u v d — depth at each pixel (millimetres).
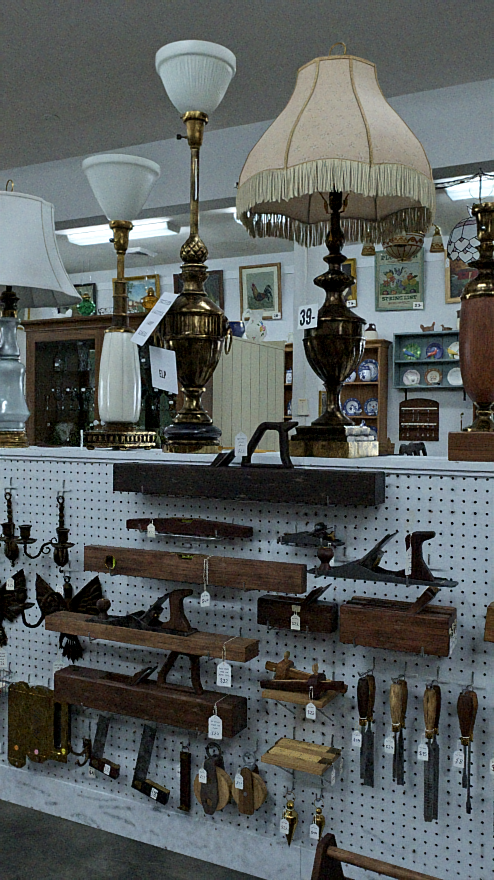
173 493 1981
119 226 2291
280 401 6372
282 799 1959
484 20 4128
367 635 1716
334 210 1960
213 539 1970
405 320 8122
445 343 7923
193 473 1953
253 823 1997
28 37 4360
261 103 5215
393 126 1808
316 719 1916
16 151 6179
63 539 2156
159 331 2156
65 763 2275
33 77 4861
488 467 1713
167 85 2123
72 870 2009
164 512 2112
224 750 2034
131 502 2161
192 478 1955
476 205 1785
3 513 2377
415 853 1806
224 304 9094
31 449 2310
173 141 5859
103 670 2210
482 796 1737
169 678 2109
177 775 2074
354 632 1729
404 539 1812
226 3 3988
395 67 4675
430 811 1707
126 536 2170
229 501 2021
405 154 1777
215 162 5697
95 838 2166
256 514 1986
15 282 2276
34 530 2322
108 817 2201
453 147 4918
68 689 2131
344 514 1879
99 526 2212
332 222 1960
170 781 2111
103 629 2024
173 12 4080
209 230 7804
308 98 1840
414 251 5122
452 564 1762
